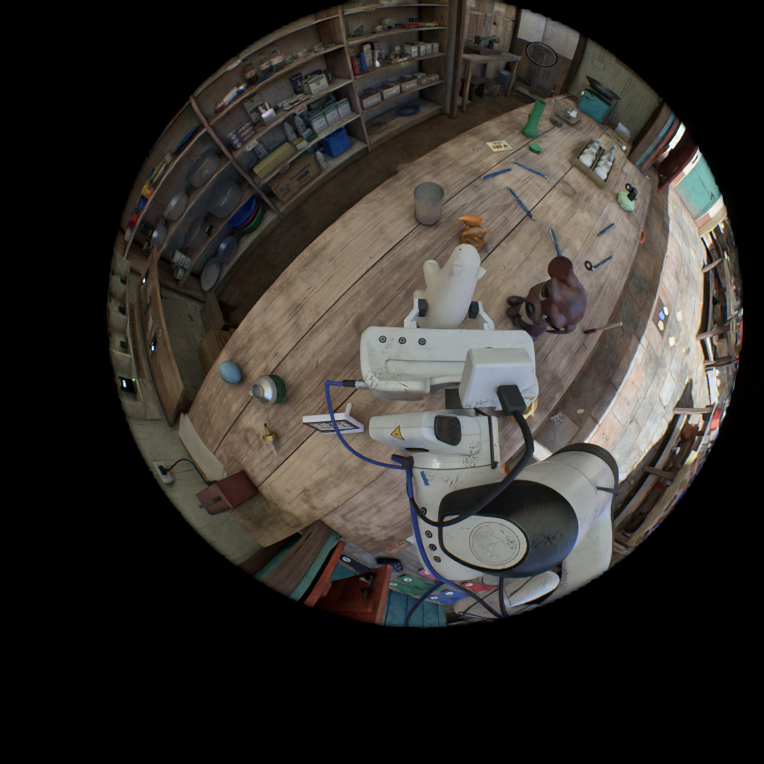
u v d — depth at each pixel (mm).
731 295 687
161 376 472
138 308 520
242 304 1456
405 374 230
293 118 1151
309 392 490
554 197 604
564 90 861
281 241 1560
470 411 202
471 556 88
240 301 1461
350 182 1665
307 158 1341
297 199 1568
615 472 130
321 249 564
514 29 1058
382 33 684
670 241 1625
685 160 327
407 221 578
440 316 284
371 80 1288
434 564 115
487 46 1326
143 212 405
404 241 566
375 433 170
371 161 1715
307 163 1375
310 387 492
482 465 166
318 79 838
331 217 1593
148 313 529
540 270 551
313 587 153
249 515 384
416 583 538
